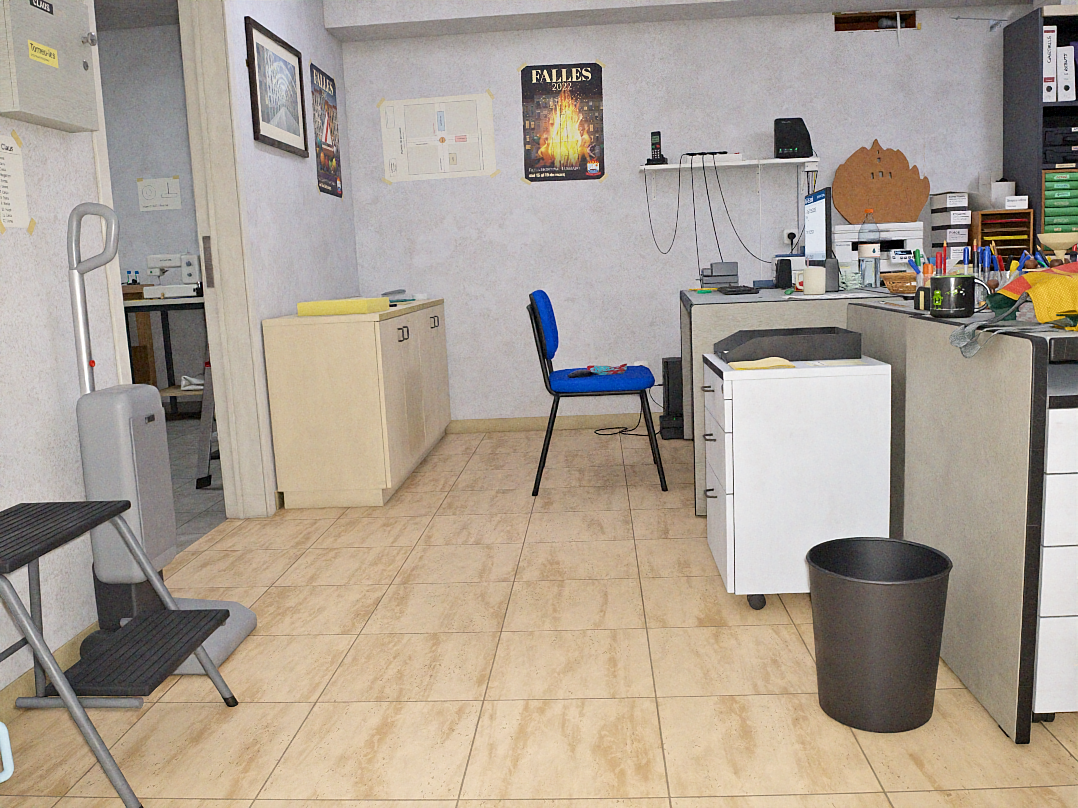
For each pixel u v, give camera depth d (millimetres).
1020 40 4310
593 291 4818
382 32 4537
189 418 5979
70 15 2071
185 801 1557
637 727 1748
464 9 4341
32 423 2007
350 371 3431
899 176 4580
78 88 2101
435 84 4703
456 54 4674
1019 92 4354
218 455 4561
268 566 2834
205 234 3266
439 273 4851
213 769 1660
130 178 6063
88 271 2079
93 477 2052
